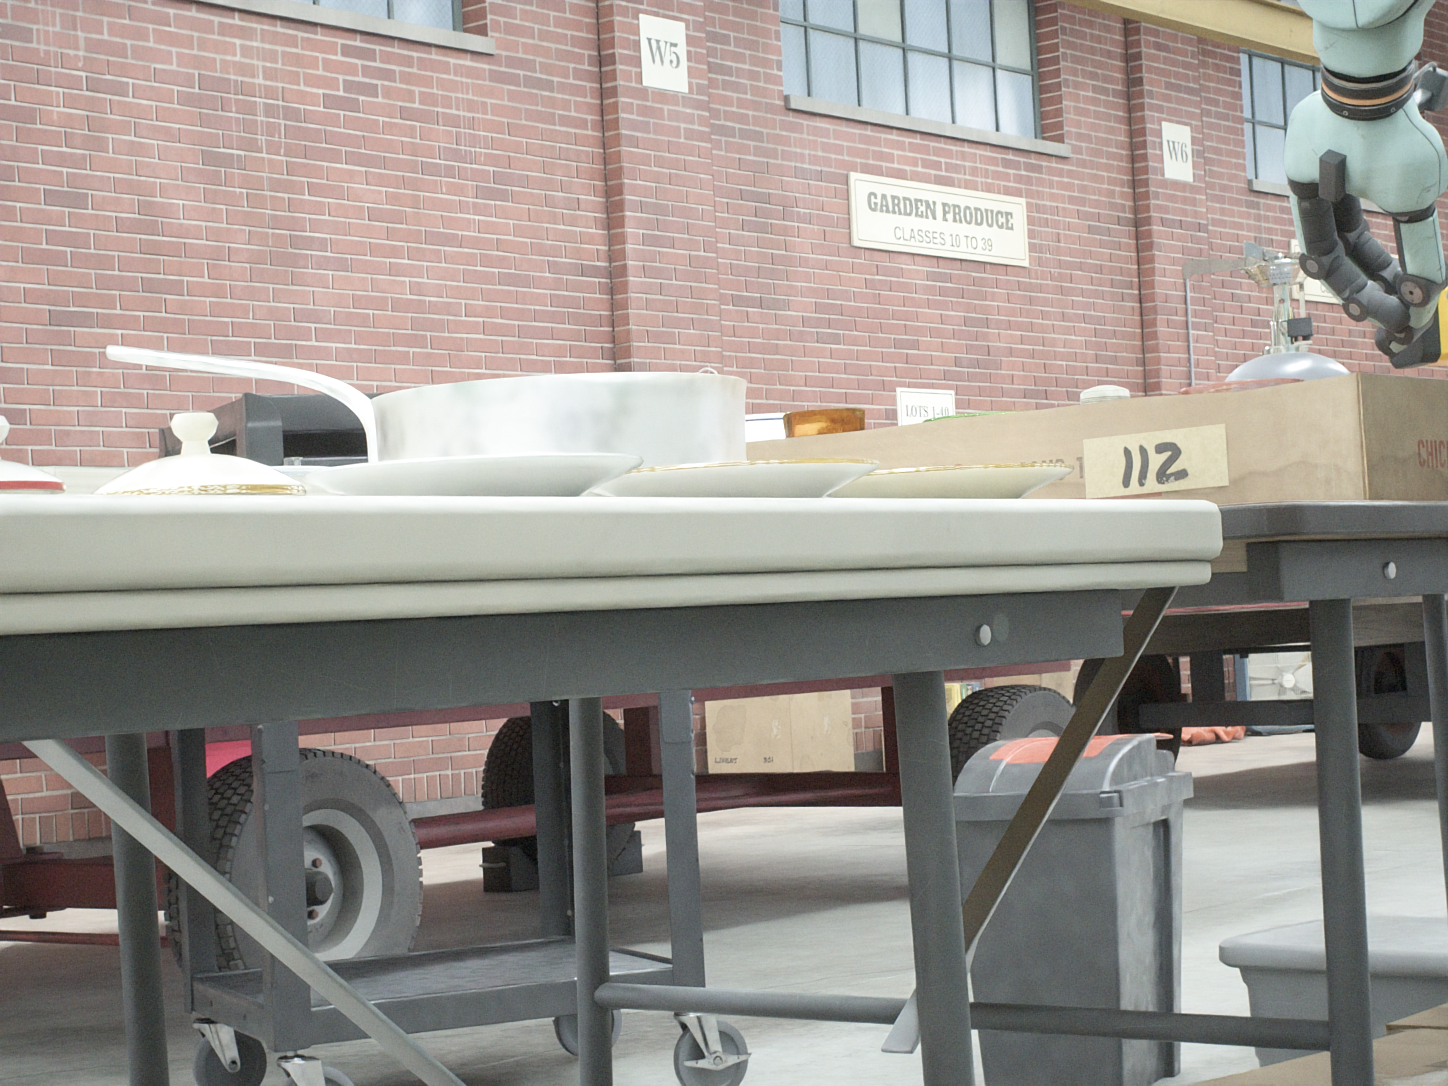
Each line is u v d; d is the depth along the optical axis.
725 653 1.179
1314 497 1.633
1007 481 1.397
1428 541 1.702
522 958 4.486
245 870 5.081
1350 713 1.667
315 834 5.338
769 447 1.884
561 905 4.724
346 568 0.964
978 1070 4.366
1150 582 1.385
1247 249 2.211
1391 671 12.264
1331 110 1.858
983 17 14.467
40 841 9.429
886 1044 1.833
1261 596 1.566
